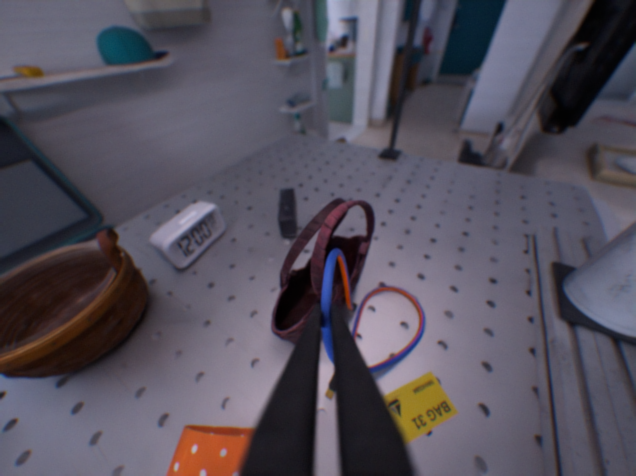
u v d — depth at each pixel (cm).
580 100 78.9
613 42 68.7
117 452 24.2
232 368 29.7
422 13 387.1
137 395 28.3
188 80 115.9
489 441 23.4
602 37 74.0
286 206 46.8
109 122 95.7
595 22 78.7
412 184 60.4
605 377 23.7
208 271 41.9
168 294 39.4
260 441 6.2
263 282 39.5
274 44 153.0
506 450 22.9
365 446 6.0
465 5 441.2
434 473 21.9
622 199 77.5
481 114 268.7
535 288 34.6
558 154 103.7
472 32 457.5
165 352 31.6
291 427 6.6
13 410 27.5
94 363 31.0
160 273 42.1
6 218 75.9
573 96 79.6
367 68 294.4
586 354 25.3
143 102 103.3
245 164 74.5
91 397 28.0
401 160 71.0
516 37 219.3
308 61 186.8
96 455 24.1
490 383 27.1
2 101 72.2
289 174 67.9
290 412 7.1
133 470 23.1
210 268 42.4
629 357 24.9
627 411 21.6
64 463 23.8
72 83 83.6
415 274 39.1
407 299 35.7
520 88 239.6
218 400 27.2
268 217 53.0
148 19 88.4
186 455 21.9
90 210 92.6
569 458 19.7
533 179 59.2
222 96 134.1
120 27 81.8
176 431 25.2
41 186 80.7
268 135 176.2
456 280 37.8
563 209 49.8
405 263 41.0
